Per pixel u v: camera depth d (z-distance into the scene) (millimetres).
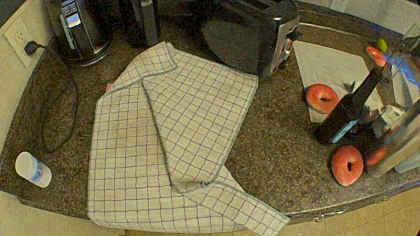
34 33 423
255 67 496
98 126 460
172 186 404
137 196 390
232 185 401
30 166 323
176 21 666
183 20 670
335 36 692
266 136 472
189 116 470
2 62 324
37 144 430
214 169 415
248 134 473
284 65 512
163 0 631
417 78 646
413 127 273
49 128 454
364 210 1224
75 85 515
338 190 411
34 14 405
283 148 459
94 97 505
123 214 369
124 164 420
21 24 360
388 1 556
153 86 497
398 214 1173
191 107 492
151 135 456
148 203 385
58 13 398
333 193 408
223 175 411
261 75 516
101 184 396
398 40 691
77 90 507
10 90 358
